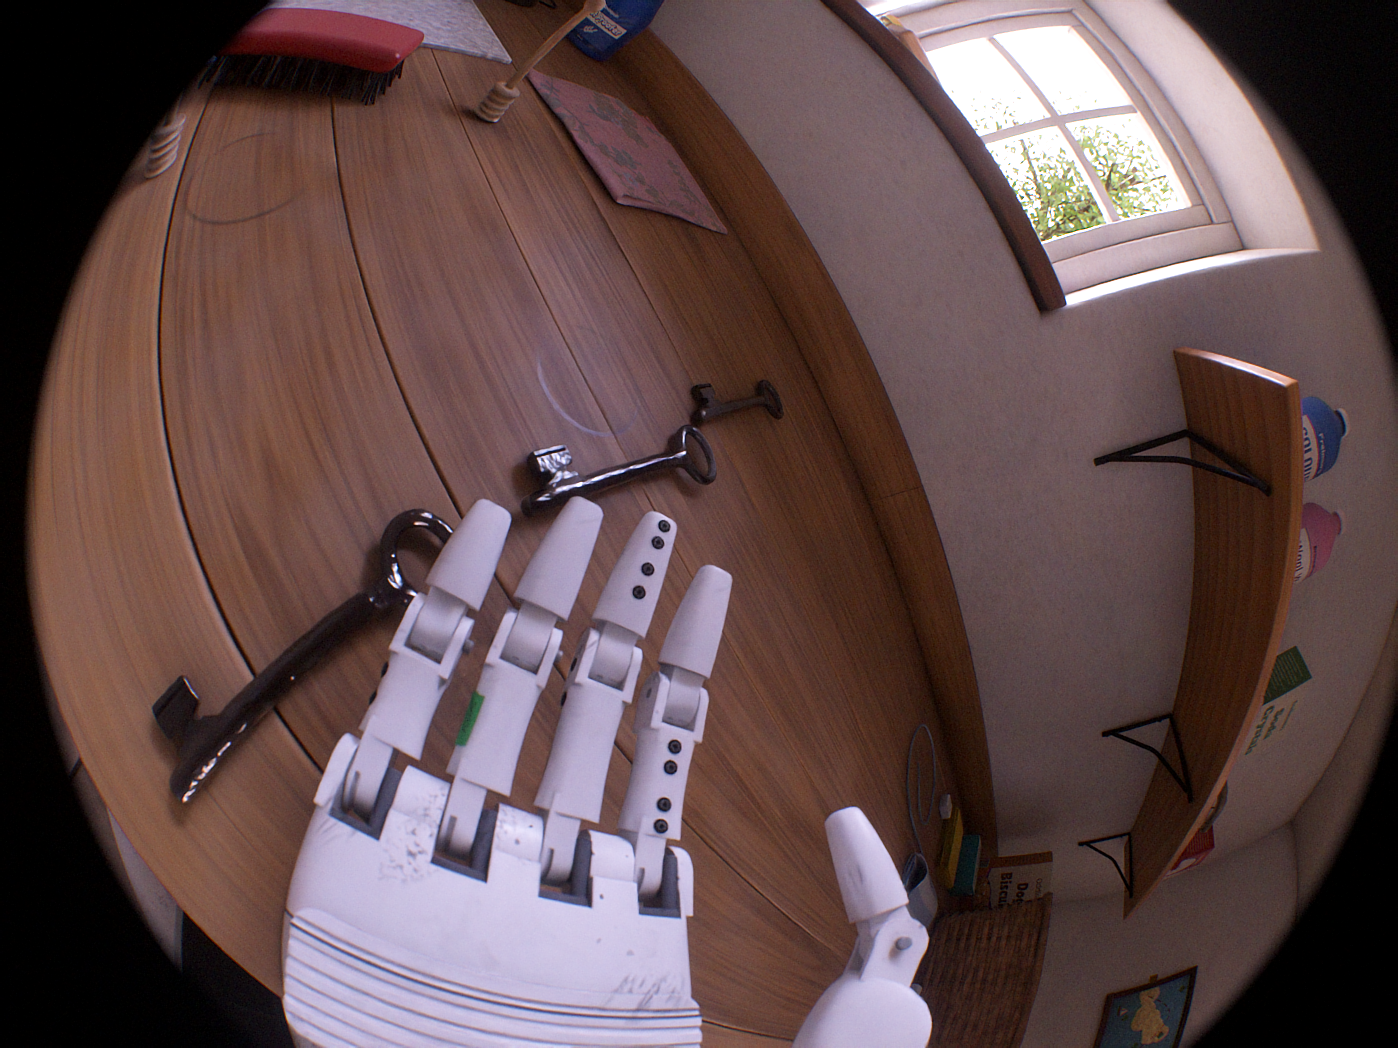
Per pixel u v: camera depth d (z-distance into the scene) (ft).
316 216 0.279
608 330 0.711
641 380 0.752
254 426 0.243
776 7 0.806
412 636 0.243
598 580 0.573
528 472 0.522
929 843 1.533
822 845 0.835
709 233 1.205
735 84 1.102
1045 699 1.739
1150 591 1.268
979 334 1.264
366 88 0.277
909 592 1.789
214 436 0.201
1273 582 0.489
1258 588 0.579
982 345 1.277
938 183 1.054
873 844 0.245
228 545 0.211
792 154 1.207
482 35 0.486
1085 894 2.236
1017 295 1.129
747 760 0.715
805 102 1.063
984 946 1.163
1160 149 0.734
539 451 0.512
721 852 0.597
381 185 0.357
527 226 0.594
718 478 0.870
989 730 1.980
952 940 1.302
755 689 0.790
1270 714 0.628
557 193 0.671
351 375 0.342
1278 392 0.343
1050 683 1.693
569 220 0.686
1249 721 0.571
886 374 1.494
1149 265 1.177
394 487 0.375
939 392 1.432
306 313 0.290
